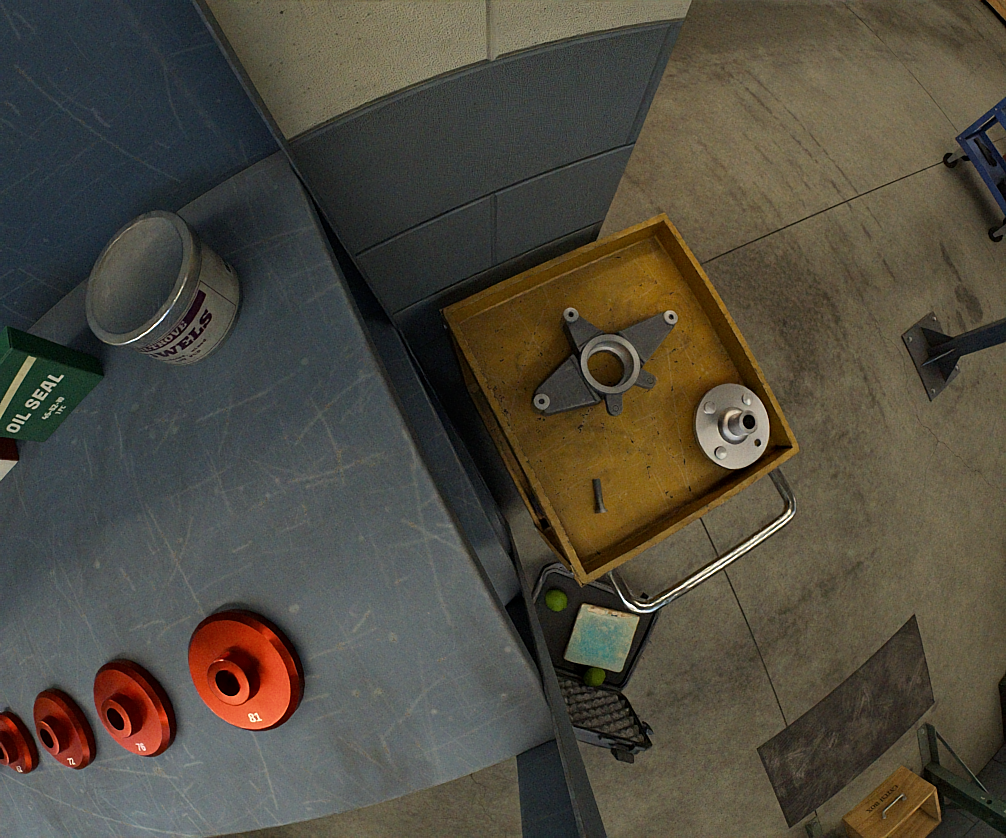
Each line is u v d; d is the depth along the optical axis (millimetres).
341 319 260
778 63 1765
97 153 191
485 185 491
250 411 252
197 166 252
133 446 250
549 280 725
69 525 242
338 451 249
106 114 173
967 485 1437
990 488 1430
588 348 659
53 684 224
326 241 282
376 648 233
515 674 230
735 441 632
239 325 260
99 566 238
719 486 674
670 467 681
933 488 1441
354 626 235
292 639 233
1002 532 1396
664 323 671
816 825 1223
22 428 221
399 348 608
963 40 1961
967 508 1422
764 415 643
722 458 631
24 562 238
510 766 1328
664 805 1288
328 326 259
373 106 310
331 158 343
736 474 677
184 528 242
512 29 286
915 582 1385
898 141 1707
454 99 341
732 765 1305
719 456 631
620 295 721
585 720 990
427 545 241
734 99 1710
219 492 246
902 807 1052
